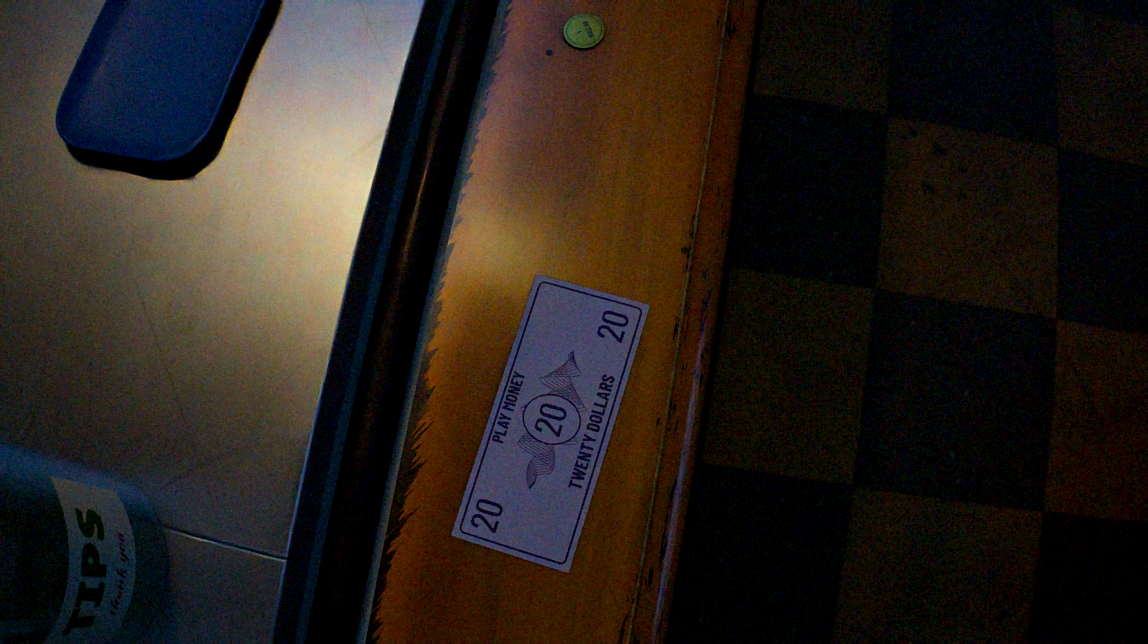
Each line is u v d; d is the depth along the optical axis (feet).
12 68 1.761
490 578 1.602
